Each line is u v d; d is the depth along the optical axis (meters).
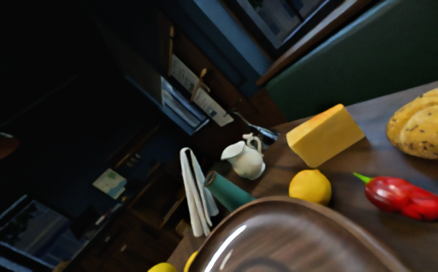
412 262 0.131
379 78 0.428
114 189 3.035
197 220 0.386
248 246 0.212
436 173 0.157
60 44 1.798
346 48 0.437
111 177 3.037
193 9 0.759
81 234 1.468
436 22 0.311
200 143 3.092
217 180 0.291
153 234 1.404
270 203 0.214
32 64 1.719
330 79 0.519
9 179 2.516
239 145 0.432
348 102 0.525
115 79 3.251
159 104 2.925
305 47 0.562
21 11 1.569
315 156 0.271
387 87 0.428
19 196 2.535
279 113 0.967
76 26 1.792
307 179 0.213
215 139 2.246
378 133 0.235
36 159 2.662
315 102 0.611
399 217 0.155
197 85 1.125
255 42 0.839
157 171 1.484
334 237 0.140
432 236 0.132
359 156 0.232
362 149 0.236
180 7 0.797
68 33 1.779
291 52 0.625
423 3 0.308
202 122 2.470
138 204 1.675
